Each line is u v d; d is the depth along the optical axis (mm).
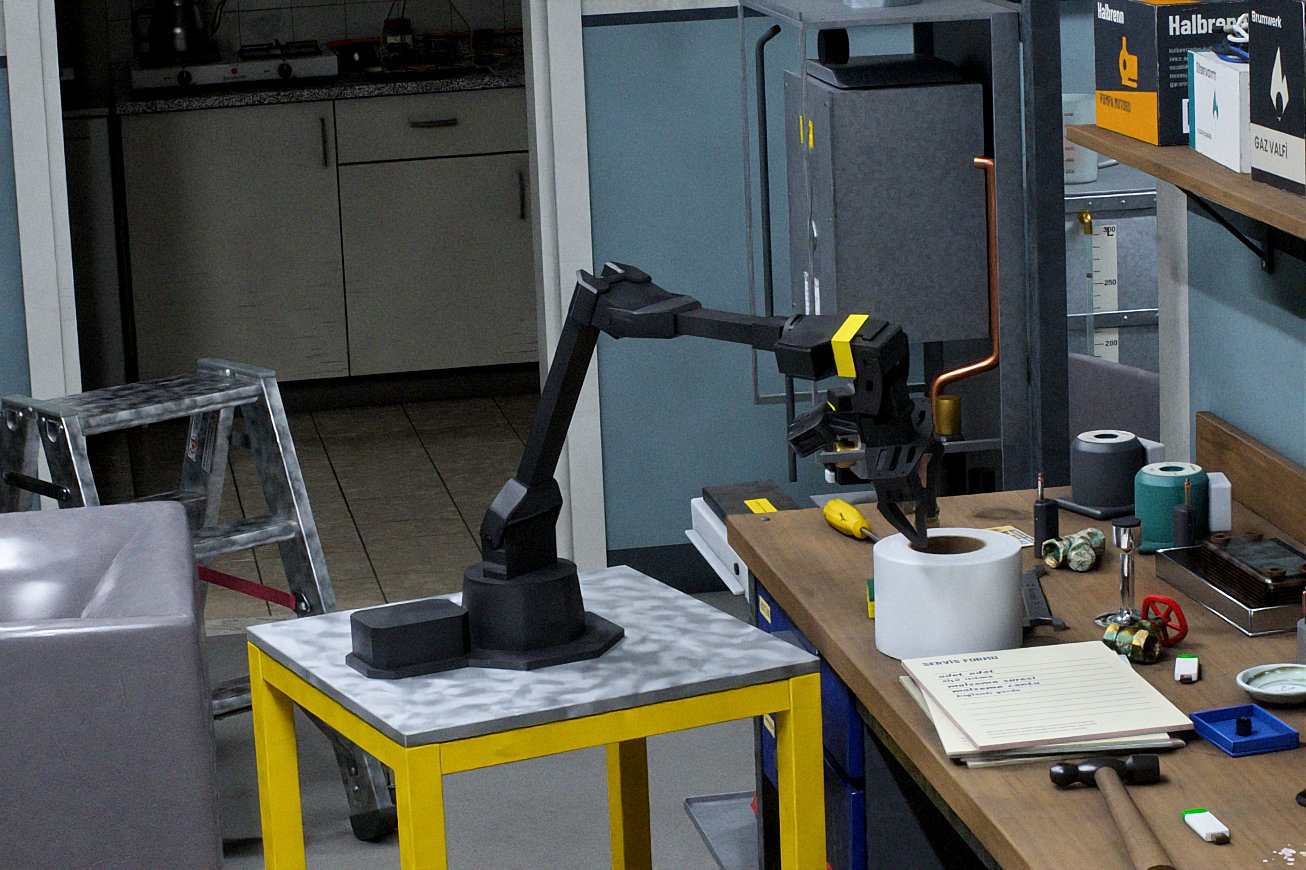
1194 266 4213
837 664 3553
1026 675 3322
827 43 4306
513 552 3647
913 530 3411
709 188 6981
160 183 8908
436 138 9016
